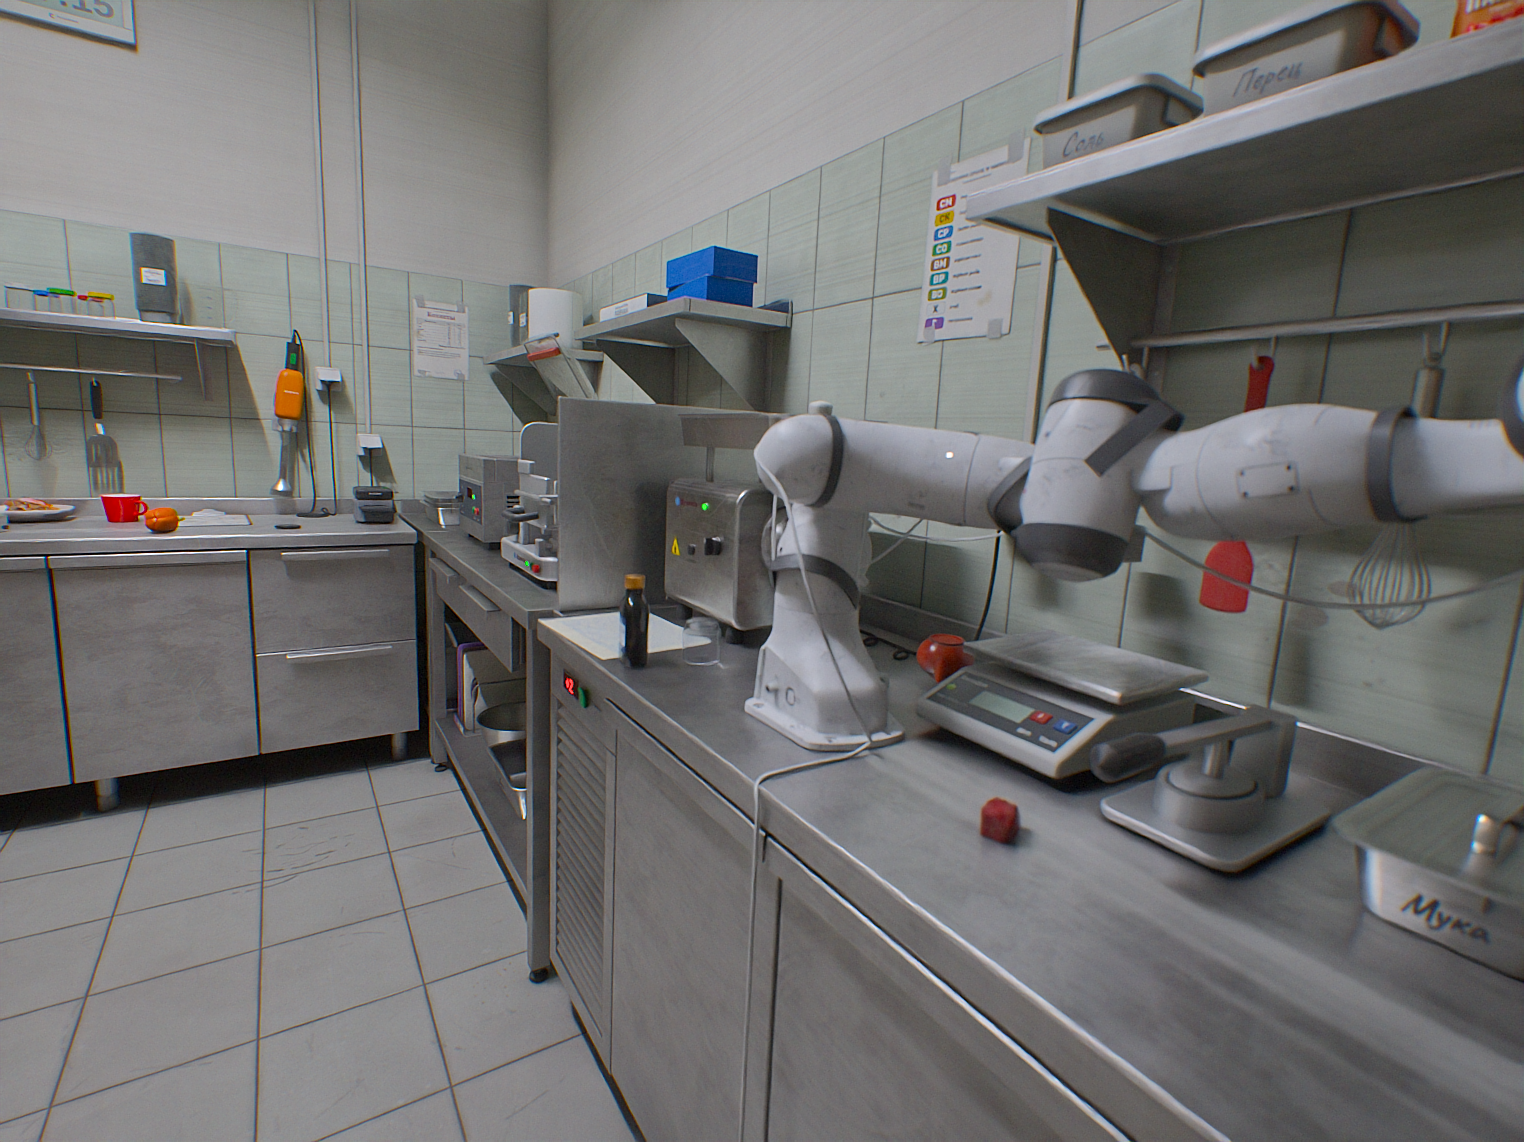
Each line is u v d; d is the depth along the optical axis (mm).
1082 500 708
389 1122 1292
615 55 2484
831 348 1599
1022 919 570
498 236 3063
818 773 807
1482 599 748
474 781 2132
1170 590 1011
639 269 2403
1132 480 704
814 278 1637
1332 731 843
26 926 1735
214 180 2546
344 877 1982
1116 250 940
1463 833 613
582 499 1458
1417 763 776
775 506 966
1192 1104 413
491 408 3156
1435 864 553
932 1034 604
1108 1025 467
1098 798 780
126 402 2514
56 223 2354
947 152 1303
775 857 750
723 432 1245
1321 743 847
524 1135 1280
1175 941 553
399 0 2750
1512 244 718
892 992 643
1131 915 582
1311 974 524
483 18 2907
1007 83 1193
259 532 2315
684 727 917
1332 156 699
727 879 882
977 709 899
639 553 1543
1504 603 735
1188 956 537
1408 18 657
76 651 2097
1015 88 1181
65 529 2189
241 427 2697
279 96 2605
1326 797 809
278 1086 1351
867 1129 681
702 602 1354
